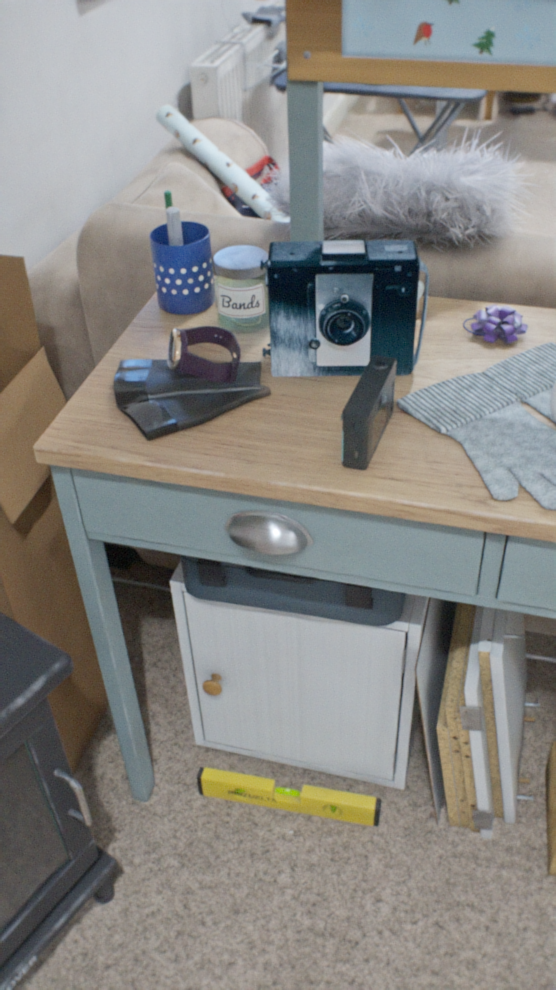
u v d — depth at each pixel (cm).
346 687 133.0
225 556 105.7
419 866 138.0
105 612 119.1
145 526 105.4
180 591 129.2
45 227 176.0
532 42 87.1
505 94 431.0
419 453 95.9
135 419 100.6
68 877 119.5
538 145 382.5
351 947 128.9
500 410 100.7
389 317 102.8
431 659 132.5
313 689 135.4
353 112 424.3
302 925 131.6
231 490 95.3
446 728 127.5
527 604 97.0
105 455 97.4
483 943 128.7
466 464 94.2
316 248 101.1
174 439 99.3
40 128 168.7
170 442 98.9
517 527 88.1
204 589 123.5
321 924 131.6
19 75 159.2
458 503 89.5
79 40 177.6
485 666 121.9
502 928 130.2
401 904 133.5
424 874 137.0
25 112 162.9
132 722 135.3
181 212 137.2
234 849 141.2
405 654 124.2
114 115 197.2
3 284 117.6
